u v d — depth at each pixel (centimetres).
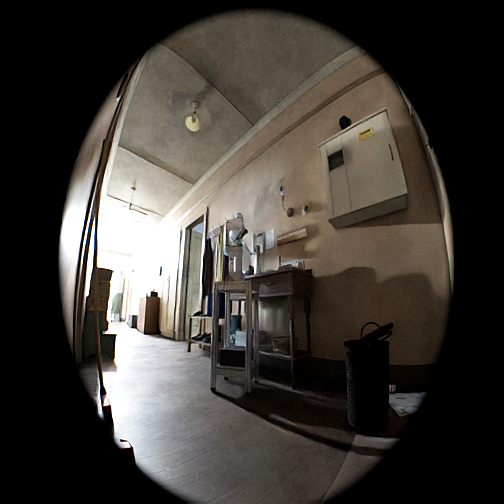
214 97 225.6
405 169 127.8
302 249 188.1
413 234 120.4
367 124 133.1
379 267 135.5
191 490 47.5
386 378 78.8
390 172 118.2
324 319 162.0
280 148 230.4
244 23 150.6
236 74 200.3
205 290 300.5
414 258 118.4
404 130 129.0
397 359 117.5
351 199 137.3
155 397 112.9
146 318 441.1
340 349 148.3
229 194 300.6
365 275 142.4
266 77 203.8
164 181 380.0
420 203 118.3
